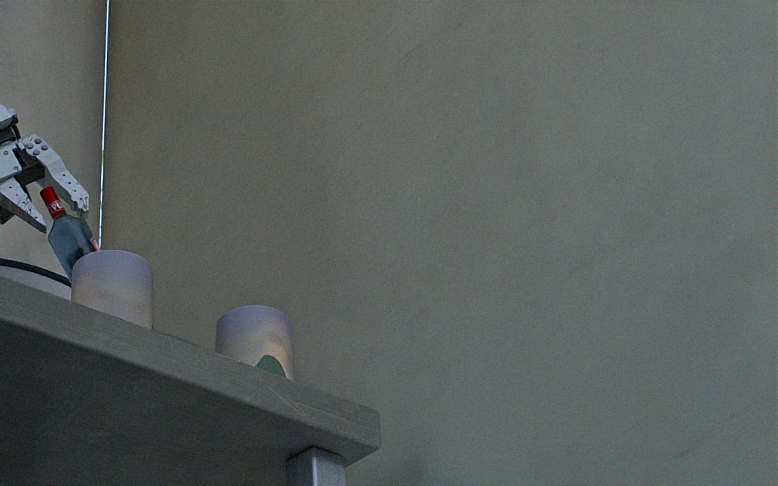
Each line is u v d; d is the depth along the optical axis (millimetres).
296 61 1912
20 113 2141
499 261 1511
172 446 1398
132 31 2278
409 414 1533
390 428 1547
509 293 1485
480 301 1512
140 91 2194
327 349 1668
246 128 1946
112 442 1382
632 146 1429
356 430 1420
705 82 1388
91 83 2269
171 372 1294
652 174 1398
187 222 1975
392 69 1755
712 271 1308
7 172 1486
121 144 2182
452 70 1671
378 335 1611
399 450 1526
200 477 1455
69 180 1502
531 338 1442
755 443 1216
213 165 1975
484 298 1509
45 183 1519
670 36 1441
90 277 1350
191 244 1950
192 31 2140
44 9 2272
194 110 2060
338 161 1772
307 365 1685
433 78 1692
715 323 1287
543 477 1372
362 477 1554
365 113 1765
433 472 1479
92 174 2184
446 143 1636
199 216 1958
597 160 1457
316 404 1399
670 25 1446
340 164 1767
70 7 2313
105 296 1336
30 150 1501
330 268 1714
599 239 1420
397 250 1636
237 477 1461
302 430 1392
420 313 1573
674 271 1340
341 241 1715
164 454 1410
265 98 1937
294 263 1768
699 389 1276
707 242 1323
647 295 1353
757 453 1211
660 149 1401
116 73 2270
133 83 2219
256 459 1433
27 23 2233
